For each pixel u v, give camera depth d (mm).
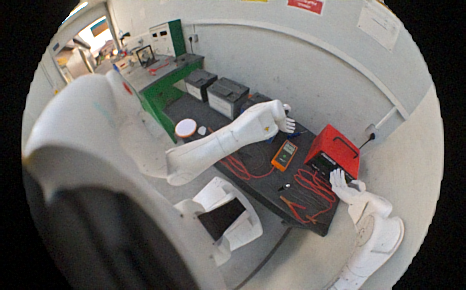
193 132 761
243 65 817
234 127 340
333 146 524
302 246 605
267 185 631
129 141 164
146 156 210
